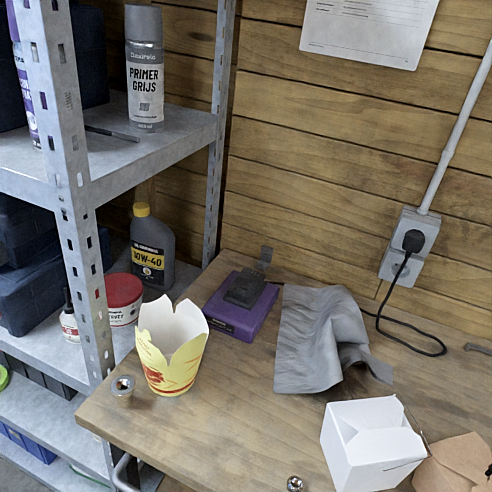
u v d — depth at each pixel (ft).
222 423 2.045
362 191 2.694
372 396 2.294
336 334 2.447
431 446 1.746
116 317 2.785
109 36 3.034
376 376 2.410
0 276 2.594
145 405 2.078
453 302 2.812
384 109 2.365
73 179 1.572
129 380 2.019
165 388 2.069
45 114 1.422
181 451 1.898
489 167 2.290
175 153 2.271
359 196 2.705
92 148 1.990
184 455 1.884
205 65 2.837
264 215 3.103
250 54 2.521
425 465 1.761
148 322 2.130
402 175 2.514
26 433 3.513
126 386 2.008
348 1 2.140
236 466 1.870
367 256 2.911
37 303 2.720
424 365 2.541
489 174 2.308
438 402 2.312
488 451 1.746
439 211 2.534
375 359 2.503
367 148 2.525
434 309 2.903
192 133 2.382
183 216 3.655
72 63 1.384
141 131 2.251
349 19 2.180
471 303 2.765
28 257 2.712
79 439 3.463
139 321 2.045
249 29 2.446
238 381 2.274
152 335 2.197
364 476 1.687
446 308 2.859
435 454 1.704
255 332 2.496
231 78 2.807
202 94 2.962
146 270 3.165
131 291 2.832
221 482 1.802
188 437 1.961
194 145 2.456
